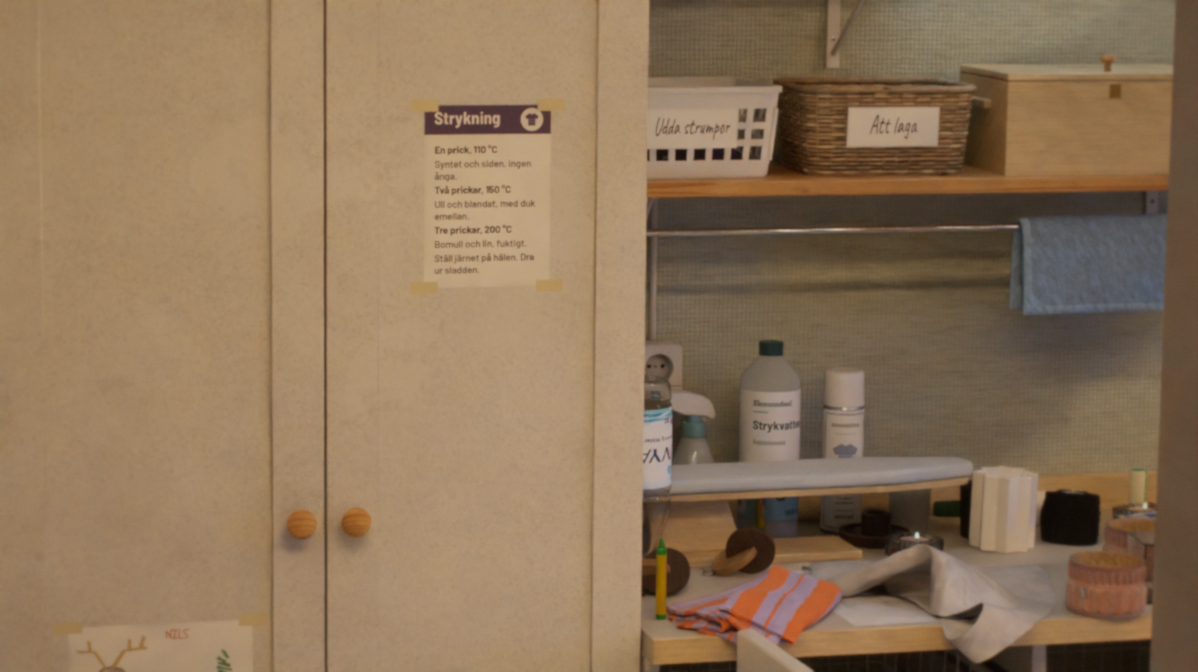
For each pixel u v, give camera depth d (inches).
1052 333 170.84
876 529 162.08
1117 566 149.57
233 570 138.41
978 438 170.68
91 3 133.24
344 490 138.78
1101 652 170.38
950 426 170.16
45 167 133.79
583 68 138.93
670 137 155.06
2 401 134.50
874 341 168.35
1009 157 159.31
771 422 161.61
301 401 137.71
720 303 165.90
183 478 137.25
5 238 133.51
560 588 142.26
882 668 169.32
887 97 157.62
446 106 137.64
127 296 135.46
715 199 164.98
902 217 167.70
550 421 140.97
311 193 136.45
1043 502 163.72
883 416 169.12
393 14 136.49
